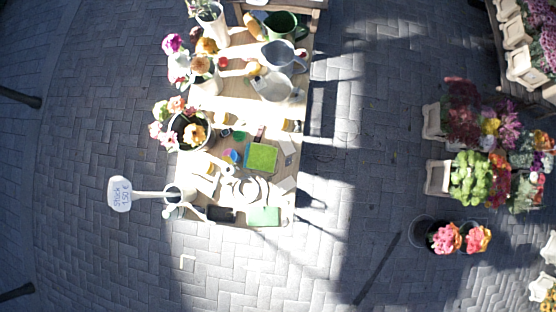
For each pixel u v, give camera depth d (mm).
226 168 1266
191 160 1286
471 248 1553
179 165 1284
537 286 1784
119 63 2103
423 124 2047
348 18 2124
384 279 1951
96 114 2065
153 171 2024
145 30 2127
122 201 843
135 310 1930
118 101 2073
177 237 1982
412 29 2120
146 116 2059
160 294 1941
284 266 1964
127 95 2082
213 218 1256
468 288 1932
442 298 1926
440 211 1989
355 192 2007
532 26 1276
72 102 2080
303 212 1996
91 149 2046
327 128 2045
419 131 2043
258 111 1303
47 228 1979
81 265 1954
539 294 1746
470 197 1590
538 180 1578
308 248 1975
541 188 1591
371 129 2045
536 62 1289
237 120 1300
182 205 1222
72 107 2075
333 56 2093
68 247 1967
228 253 1973
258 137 1285
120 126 2054
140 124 2059
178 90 2075
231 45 1333
